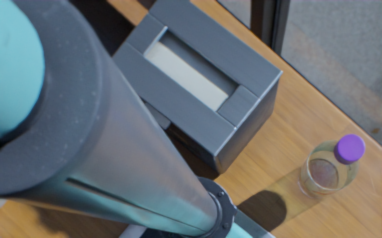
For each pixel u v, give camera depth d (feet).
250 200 2.208
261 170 2.207
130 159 0.406
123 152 0.381
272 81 1.700
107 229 2.261
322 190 1.845
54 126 0.303
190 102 1.723
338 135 2.181
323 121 2.188
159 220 0.730
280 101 2.207
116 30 5.839
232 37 1.716
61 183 0.327
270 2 3.193
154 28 1.742
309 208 2.184
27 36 0.259
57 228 2.282
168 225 0.852
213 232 1.545
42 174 0.303
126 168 0.408
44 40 0.305
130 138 0.386
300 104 2.199
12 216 2.302
